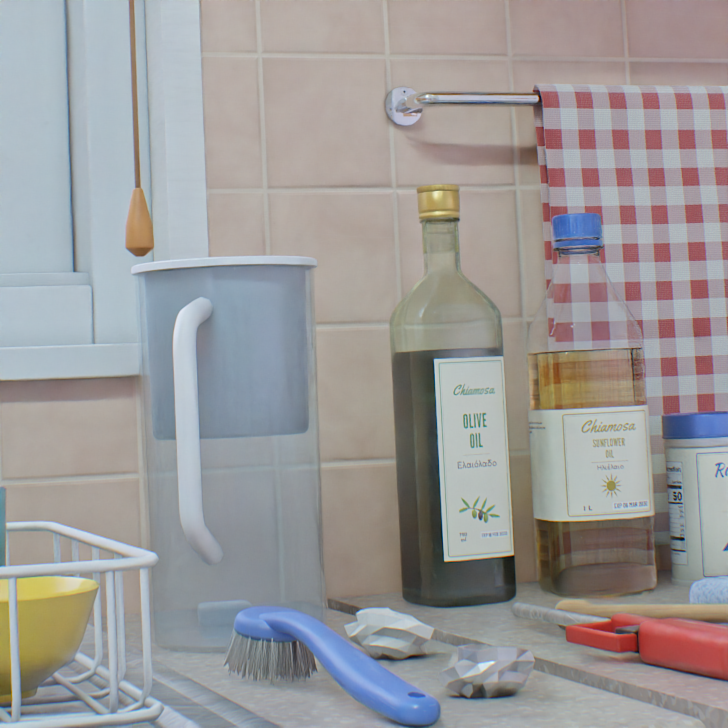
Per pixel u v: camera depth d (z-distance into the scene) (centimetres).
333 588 142.8
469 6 152.1
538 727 84.9
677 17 157.8
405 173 148.6
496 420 135.1
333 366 144.9
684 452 139.1
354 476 144.3
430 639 116.4
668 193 150.1
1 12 152.6
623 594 135.4
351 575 143.3
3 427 136.6
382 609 109.9
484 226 150.2
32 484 136.8
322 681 101.5
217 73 144.9
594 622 107.7
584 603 115.4
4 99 151.8
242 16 146.0
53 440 137.6
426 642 115.1
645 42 156.6
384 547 144.4
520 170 151.7
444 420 133.4
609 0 156.0
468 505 133.3
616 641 101.9
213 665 109.4
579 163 148.0
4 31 152.4
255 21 146.3
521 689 95.7
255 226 144.3
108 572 86.5
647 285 148.5
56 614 89.8
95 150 147.1
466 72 151.3
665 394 148.0
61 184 152.4
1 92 151.8
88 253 147.1
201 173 144.4
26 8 153.2
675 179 150.4
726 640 94.6
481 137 151.0
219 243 143.3
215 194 143.7
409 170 148.8
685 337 148.9
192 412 110.9
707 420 138.4
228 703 92.9
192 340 111.6
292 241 145.1
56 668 91.6
